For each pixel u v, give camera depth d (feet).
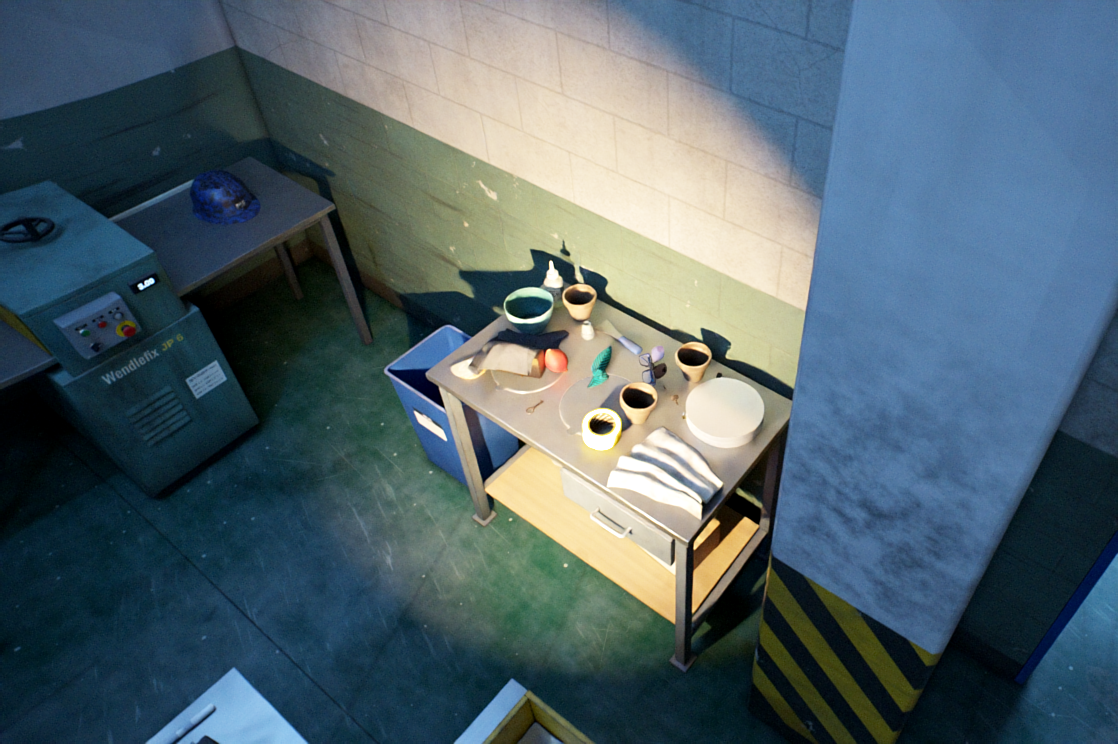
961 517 4.936
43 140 10.253
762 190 7.187
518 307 9.134
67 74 10.168
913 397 4.605
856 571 5.955
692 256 8.261
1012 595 8.265
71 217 9.486
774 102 6.577
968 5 3.202
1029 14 3.082
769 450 8.802
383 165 11.004
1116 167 3.210
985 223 3.707
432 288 12.239
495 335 9.014
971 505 4.823
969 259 3.866
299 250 14.016
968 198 3.686
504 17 7.918
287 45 10.738
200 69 11.370
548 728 5.925
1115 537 7.007
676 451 7.816
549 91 8.139
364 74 10.004
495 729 5.582
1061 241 3.533
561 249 9.605
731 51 6.547
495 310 11.449
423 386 10.586
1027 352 3.968
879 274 4.245
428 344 10.374
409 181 10.829
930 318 4.209
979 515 4.830
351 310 12.254
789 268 7.533
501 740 5.653
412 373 10.333
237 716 5.907
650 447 7.848
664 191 7.960
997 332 4.008
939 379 4.411
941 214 3.818
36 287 8.578
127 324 8.964
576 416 8.181
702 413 8.050
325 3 9.637
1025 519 7.545
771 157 6.916
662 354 8.646
